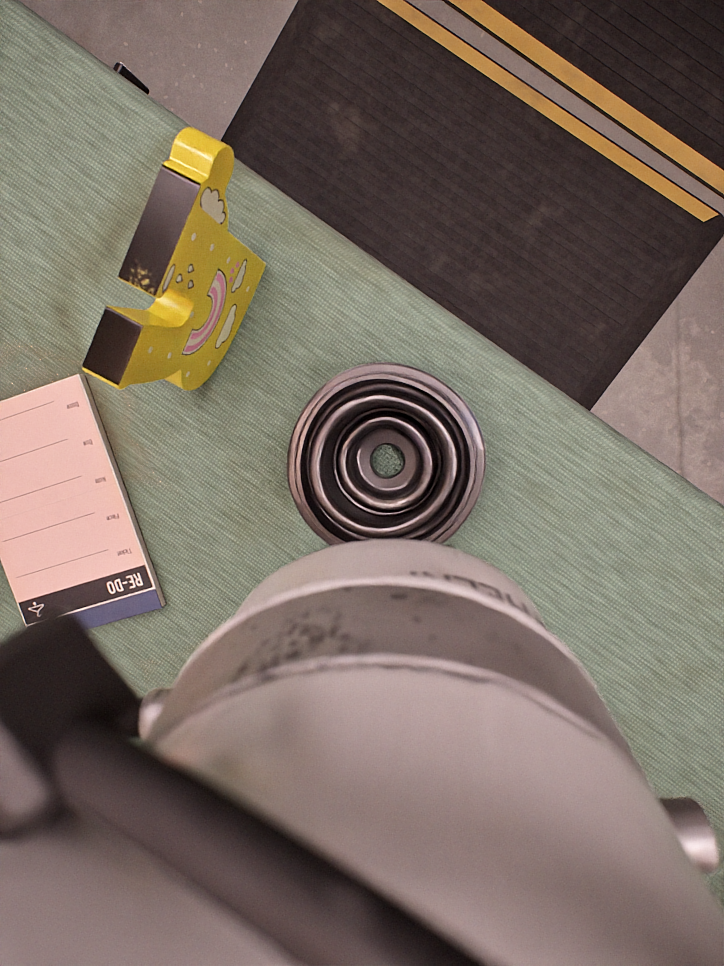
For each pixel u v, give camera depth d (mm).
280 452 340
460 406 288
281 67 1150
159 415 345
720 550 319
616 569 327
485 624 81
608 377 1160
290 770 54
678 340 1142
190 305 269
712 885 343
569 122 1109
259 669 72
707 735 333
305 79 1148
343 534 304
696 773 336
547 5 1085
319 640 74
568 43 1089
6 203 339
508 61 1114
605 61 1085
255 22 1156
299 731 59
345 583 89
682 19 1064
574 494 324
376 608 80
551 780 56
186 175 228
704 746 334
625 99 1090
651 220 1110
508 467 326
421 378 289
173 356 275
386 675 66
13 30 326
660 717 334
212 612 357
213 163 228
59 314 344
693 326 1136
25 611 363
